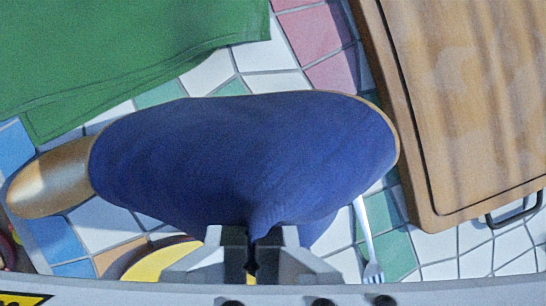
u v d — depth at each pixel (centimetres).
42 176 36.0
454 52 37.2
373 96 40.6
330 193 17.4
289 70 40.0
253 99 25.6
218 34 35.8
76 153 36.2
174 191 19.4
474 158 39.5
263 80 39.9
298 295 9.6
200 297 9.7
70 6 37.2
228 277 14.0
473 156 39.4
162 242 42.6
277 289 9.9
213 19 35.9
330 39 39.3
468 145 39.2
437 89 37.9
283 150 17.9
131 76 38.8
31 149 40.2
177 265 12.3
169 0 37.4
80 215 41.7
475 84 38.0
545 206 44.2
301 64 39.7
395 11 36.3
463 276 45.3
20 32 37.5
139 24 38.0
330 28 39.1
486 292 9.0
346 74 40.1
